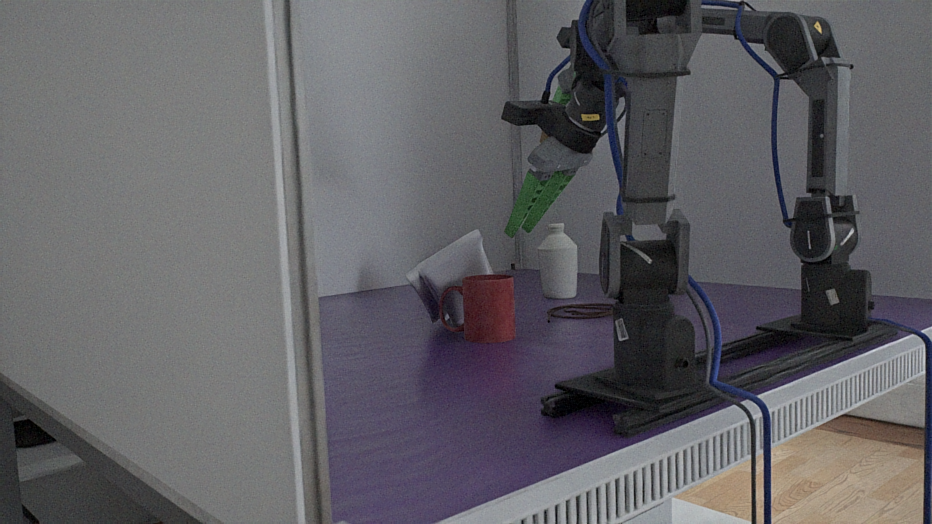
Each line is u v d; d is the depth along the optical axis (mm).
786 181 1658
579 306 1525
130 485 820
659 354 814
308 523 523
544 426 814
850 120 1550
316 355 521
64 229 852
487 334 1236
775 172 1126
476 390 965
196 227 592
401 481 680
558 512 640
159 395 685
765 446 782
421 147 2018
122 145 694
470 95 2116
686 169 1834
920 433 2987
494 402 909
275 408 525
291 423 512
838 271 1107
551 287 1660
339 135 1860
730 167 1751
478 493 647
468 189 2127
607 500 683
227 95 533
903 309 1380
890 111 1494
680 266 828
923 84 1448
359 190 1904
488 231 2182
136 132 665
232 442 581
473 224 2145
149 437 714
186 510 680
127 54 664
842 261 1121
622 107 1951
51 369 950
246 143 519
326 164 1842
